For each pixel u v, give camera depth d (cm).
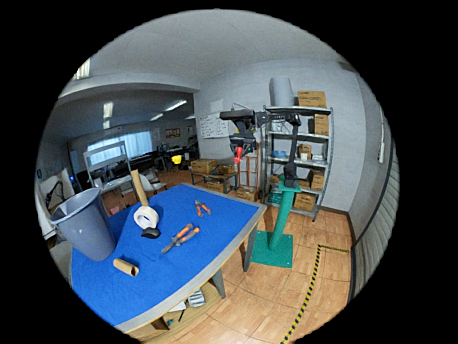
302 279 69.0
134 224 54.3
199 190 90.4
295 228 138.3
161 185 209.4
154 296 20.8
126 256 33.9
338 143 109.7
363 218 68.7
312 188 133.2
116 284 20.4
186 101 334.3
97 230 27.3
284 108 126.1
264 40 61.5
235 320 46.8
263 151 199.9
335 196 135.8
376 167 51.3
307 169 159.6
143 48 56.1
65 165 229.7
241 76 158.0
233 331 36.1
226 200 73.7
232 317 50.1
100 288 15.3
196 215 61.6
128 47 40.8
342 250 75.3
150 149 589.6
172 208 69.2
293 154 73.4
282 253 106.0
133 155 519.1
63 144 196.7
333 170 128.9
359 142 81.5
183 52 91.9
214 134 251.5
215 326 42.1
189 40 66.0
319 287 51.6
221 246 41.5
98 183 118.4
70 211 26.6
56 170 156.0
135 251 37.4
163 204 74.1
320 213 152.1
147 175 360.1
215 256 37.3
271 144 185.6
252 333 31.2
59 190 92.8
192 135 787.7
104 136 369.2
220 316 51.9
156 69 120.8
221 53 104.7
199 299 57.3
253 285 78.9
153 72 127.4
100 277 19.8
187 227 49.4
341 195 127.3
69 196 116.3
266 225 155.9
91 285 14.0
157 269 31.0
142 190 68.8
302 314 33.6
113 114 253.1
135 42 37.9
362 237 54.7
